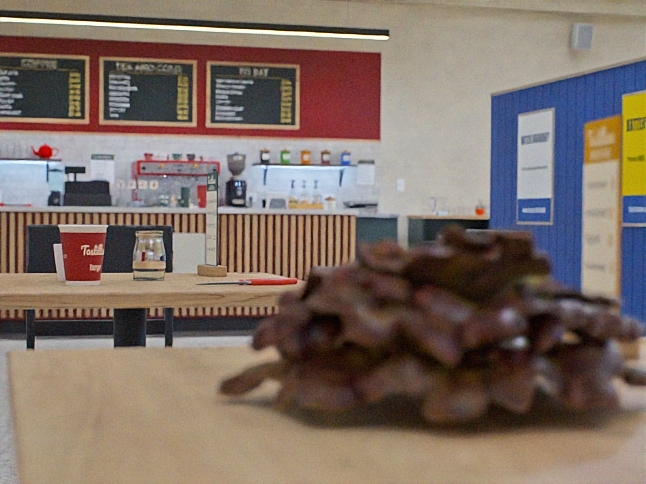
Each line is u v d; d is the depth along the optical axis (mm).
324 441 715
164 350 1192
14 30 11316
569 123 6400
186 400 870
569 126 6400
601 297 844
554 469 641
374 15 12210
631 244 5778
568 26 12758
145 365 1071
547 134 6634
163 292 2125
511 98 7115
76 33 11462
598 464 655
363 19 12181
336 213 9645
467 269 809
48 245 3167
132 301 2110
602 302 863
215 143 11816
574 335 845
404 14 12291
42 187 11406
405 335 836
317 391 754
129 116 11569
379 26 12226
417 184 12373
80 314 9167
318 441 715
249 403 858
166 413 812
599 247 1190
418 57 12341
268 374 824
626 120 5809
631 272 5778
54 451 678
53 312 9116
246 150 11897
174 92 11673
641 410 842
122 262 3211
